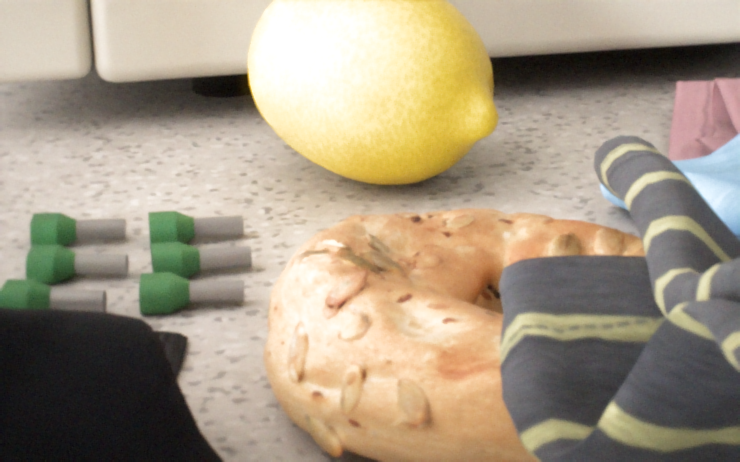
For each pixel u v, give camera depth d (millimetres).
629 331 323
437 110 466
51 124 557
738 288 277
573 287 325
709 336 276
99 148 532
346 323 333
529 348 313
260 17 545
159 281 411
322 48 469
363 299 337
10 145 538
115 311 413
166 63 545
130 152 528
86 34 543
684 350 279
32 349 326
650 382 281
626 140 382
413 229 377
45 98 586
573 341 318
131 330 335
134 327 336
